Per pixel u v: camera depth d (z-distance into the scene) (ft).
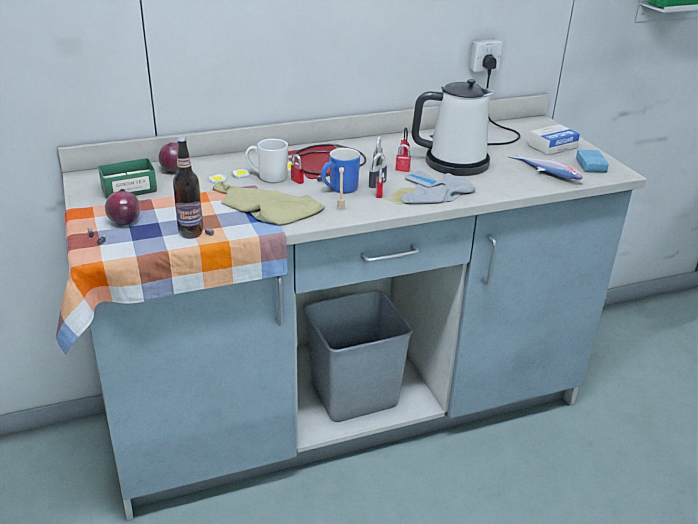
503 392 7.769
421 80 7.399
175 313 5.879
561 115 8.216
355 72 7.112
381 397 7.576
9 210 6.646
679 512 7.164
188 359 6.153
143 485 6.697
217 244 5.587
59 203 6.771
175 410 6.382
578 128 8.391
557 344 7.673
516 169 6.866
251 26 6.550
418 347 8.090
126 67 6.363
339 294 8.378
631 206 9.315
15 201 6.623
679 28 8.163
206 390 6.387
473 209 6.252
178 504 7.108
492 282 6.901
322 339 7.101
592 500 7.263
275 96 6.958
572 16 7.620
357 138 7.406
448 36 7.255
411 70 7.305
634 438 7.987
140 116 6.619
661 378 8.834
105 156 6.641
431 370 7.852
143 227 5.785
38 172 6.562
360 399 7.471
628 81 8.295
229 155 6.987
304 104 7.100
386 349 7.210
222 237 5.674
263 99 6.933
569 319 7.538
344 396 7.355
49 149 6.493
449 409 7.664
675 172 9.275
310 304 7.586
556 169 6.668
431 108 7.542
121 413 6.200
